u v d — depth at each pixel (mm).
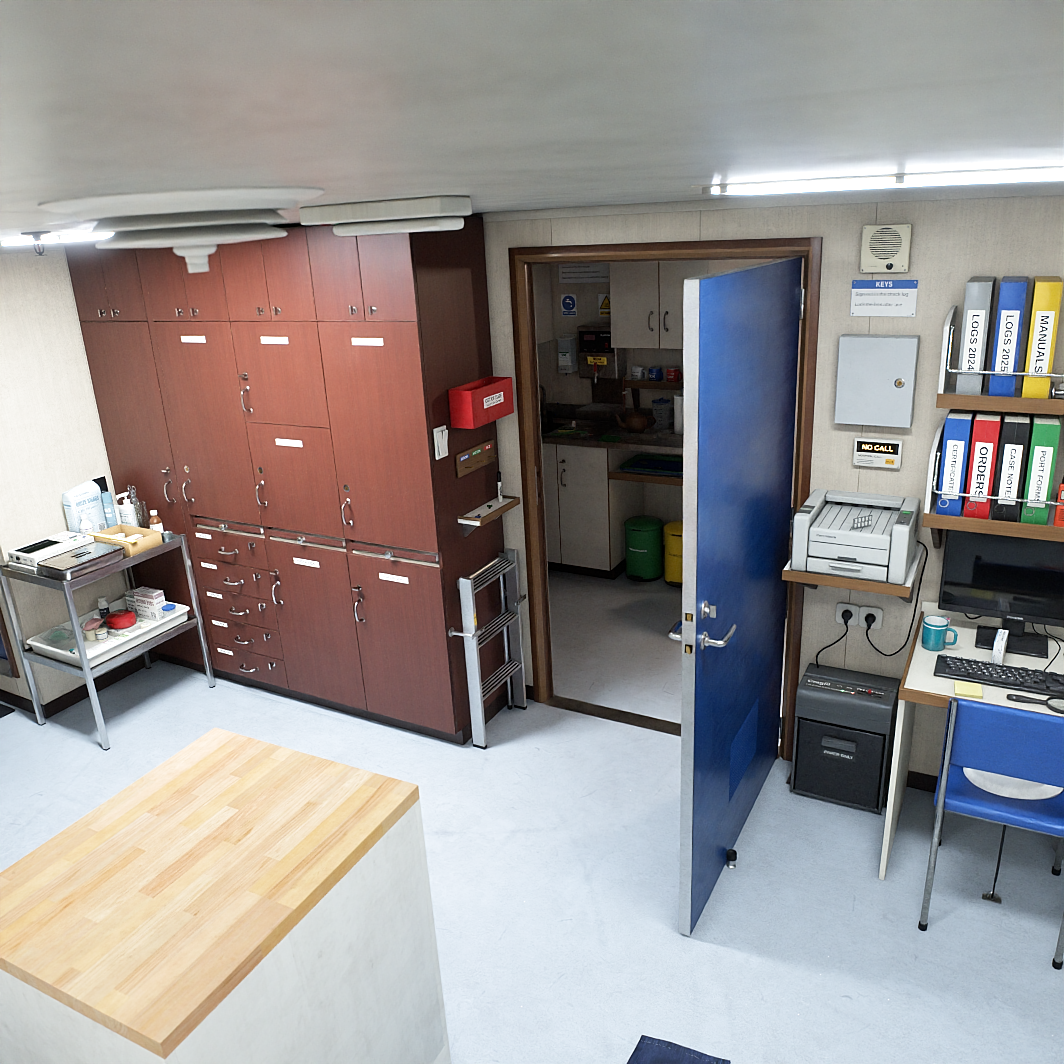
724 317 2267
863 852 3049
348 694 4010
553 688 4160
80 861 1809
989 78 424
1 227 1694
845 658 3347
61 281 4013
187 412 3935
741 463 2577
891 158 1065
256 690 4381
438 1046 2239
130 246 1043
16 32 238
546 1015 2480
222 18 241
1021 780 2562
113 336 4019
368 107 431
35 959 1555
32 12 220
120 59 284
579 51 319
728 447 2437
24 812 3495
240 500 3947
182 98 369
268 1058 1628
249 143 556
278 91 368
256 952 1570
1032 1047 2282
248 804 1975
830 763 3259
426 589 3572
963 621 3056
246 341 3620
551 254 3389
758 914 2804
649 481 5110
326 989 1774
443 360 3353
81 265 3974
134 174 725
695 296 2079
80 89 331
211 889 1716
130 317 3921
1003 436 2537
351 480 3581
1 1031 1689
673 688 4201
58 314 4021
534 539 3863
